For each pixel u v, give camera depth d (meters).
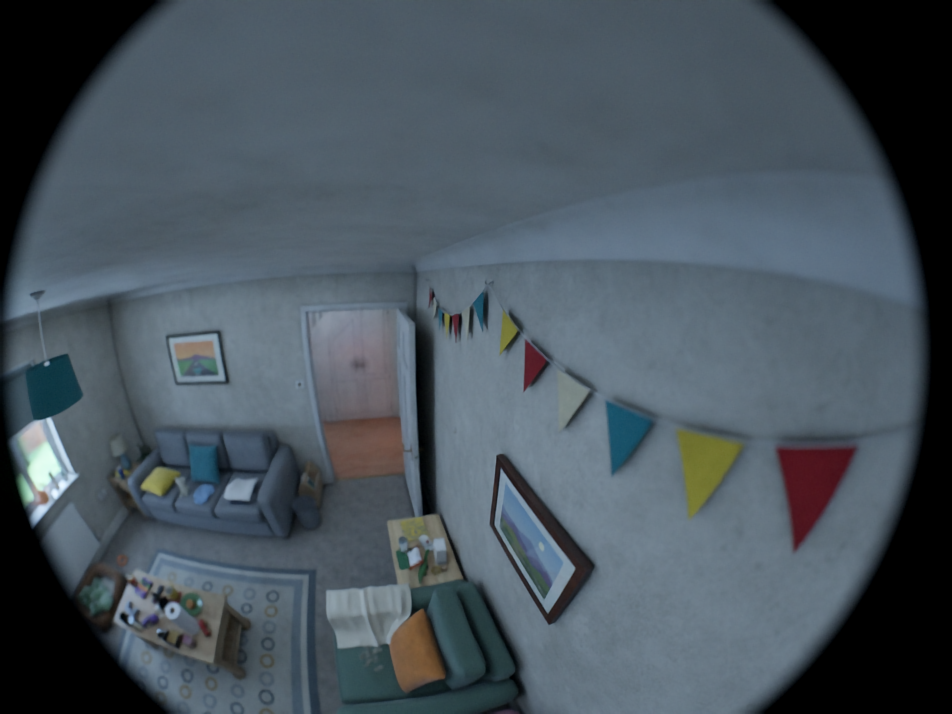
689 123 0.108
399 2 0.053
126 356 1.519
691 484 0.264
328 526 2.160
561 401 0.569
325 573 1.634
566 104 0.138
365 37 0.074
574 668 0.400
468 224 0.648
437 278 1.713
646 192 0.262
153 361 1.713
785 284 0.155
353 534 2.130
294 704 0.460
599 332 0.479
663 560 0.291
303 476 2.505
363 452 3.480
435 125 0.187
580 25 0.060
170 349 1.777
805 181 0.074
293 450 2.553
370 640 0.912
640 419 0.367
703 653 0.134
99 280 0.433
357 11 0.054
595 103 0.128
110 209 0.116
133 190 0.119
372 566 1.814
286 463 2.240
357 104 0.142
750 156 0.103
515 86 0.126
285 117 0.135
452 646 0.729
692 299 0.289
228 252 0.755
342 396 4.153
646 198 0.274
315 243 0.877
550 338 0.635
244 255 0.919
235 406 2.216
